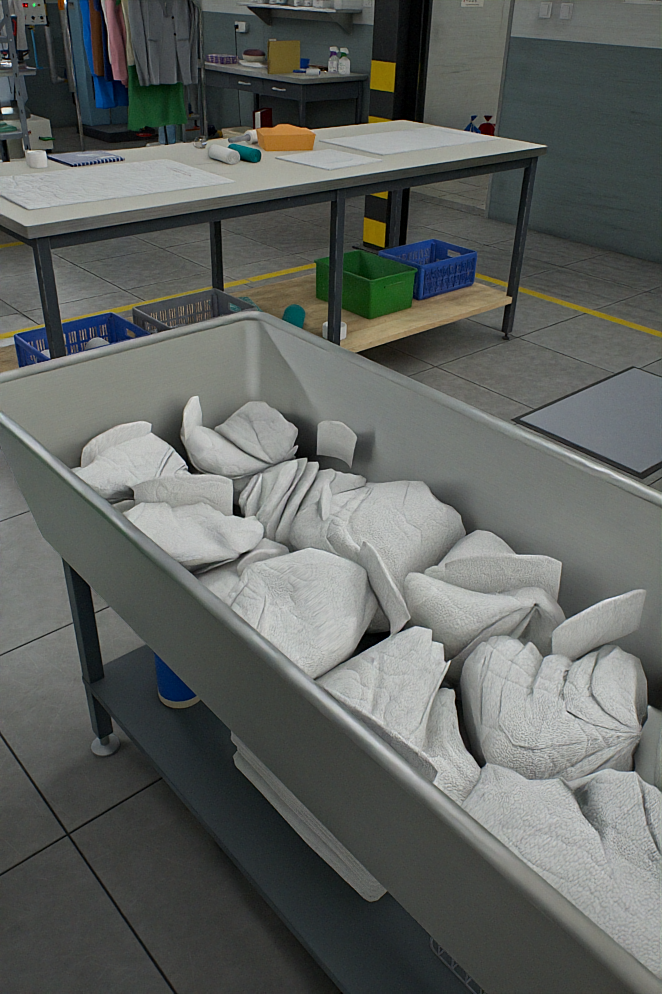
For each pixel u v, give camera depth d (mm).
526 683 1068
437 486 1501
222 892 1612
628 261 5363
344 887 1389
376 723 949
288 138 3378
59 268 4936
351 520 1364
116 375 1630
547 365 3872
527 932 741
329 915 1346
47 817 1745
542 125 5649
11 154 6314
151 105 5904
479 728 1042
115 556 1233
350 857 1357
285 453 1659
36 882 1620
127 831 1721
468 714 1117
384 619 1326
